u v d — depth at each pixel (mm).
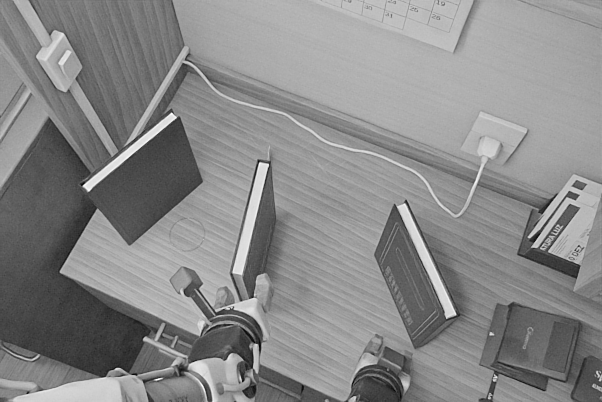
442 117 1035
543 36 783
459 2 779
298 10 944
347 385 1029
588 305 1077
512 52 831
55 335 1240
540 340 987
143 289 1087
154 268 1100
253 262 920
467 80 923
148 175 984
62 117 885
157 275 1096
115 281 1092
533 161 1037
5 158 900
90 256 1108
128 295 1083
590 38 754
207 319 707
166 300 1080
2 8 690
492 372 1037
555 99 878
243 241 868
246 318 703
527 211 1138
